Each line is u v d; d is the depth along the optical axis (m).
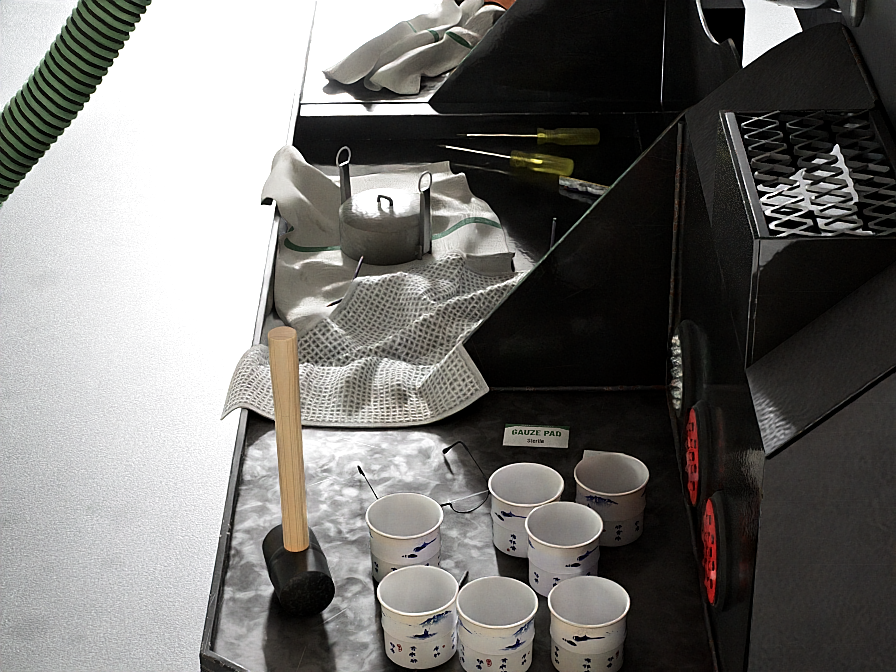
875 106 2.141
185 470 3.260
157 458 3.291
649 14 3.404
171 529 3.121
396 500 2.342
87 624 2.922
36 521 3.144
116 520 3.143
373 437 2.588
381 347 2.808
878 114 2.128
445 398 2.631
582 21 3.411
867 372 1.806
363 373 2.691
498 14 3.771
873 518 1.866
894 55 2.068
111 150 4.306
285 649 2.225
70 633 2.905
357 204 3.103
